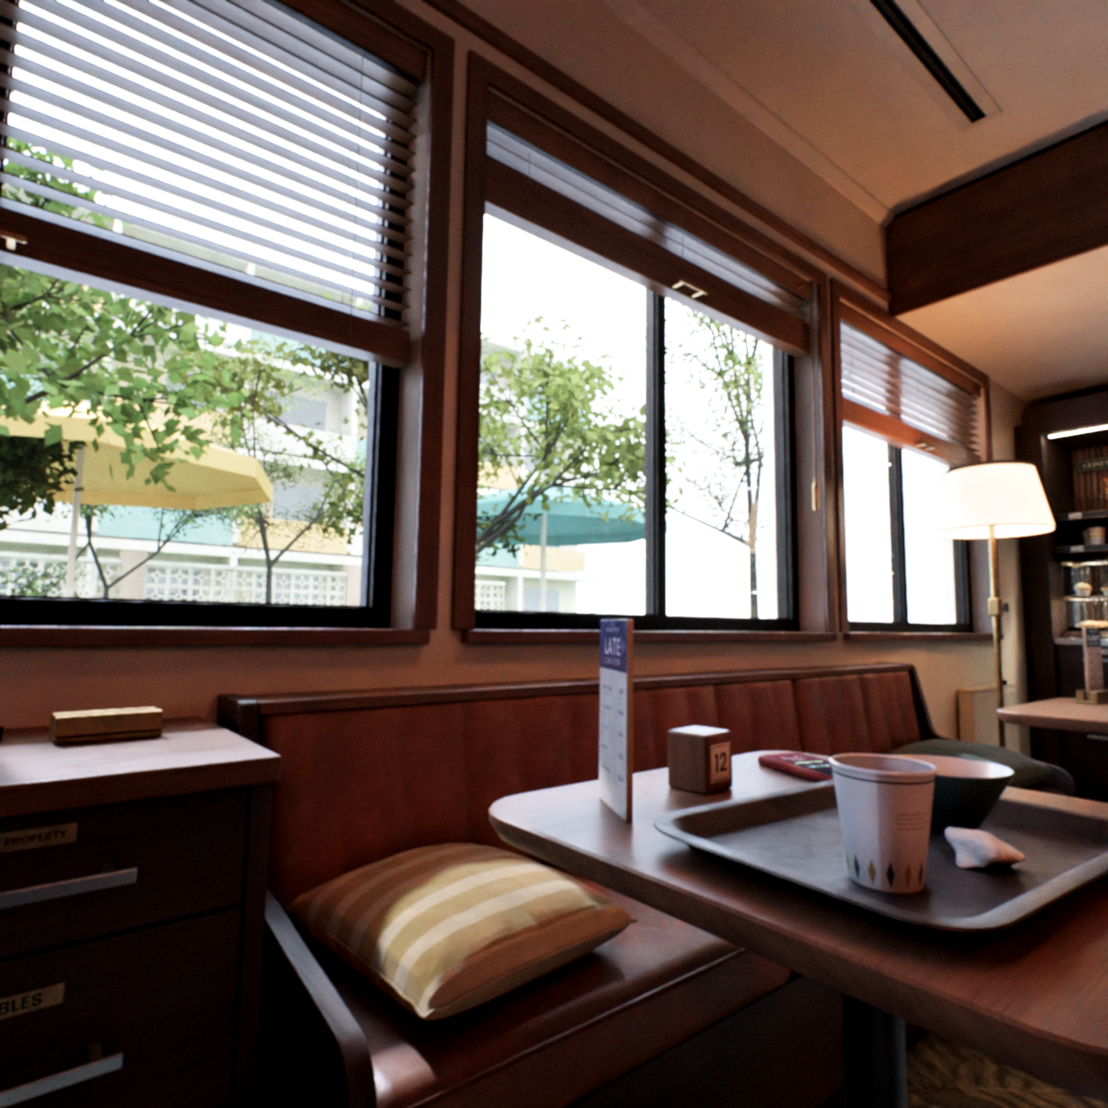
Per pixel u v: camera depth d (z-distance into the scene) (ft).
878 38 6.885
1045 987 1.285
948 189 9.228
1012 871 1.874
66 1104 2.291
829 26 6.756
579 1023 2.906
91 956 2.361
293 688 4.198
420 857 3.538
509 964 2.886
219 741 3.035
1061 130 8.114
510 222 5.759
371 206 4.888
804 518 8.430
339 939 3.103
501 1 5.618
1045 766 7.167
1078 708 6.001
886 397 9.962
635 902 4.030
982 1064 4.899
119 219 3.971
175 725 3.478
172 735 3.176
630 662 2.378
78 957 2.338
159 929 2.492
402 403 5.092
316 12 4.616
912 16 6.622
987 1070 4.833
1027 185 8.488
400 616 4.866
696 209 7.049
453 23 5.298
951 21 6.682
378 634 4.466
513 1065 2.672
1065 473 13.096
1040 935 1.505
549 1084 2.767
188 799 2.579
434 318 4.957
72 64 3.851
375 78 5.097
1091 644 6.536
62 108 3.829
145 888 2.474
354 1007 2.911
